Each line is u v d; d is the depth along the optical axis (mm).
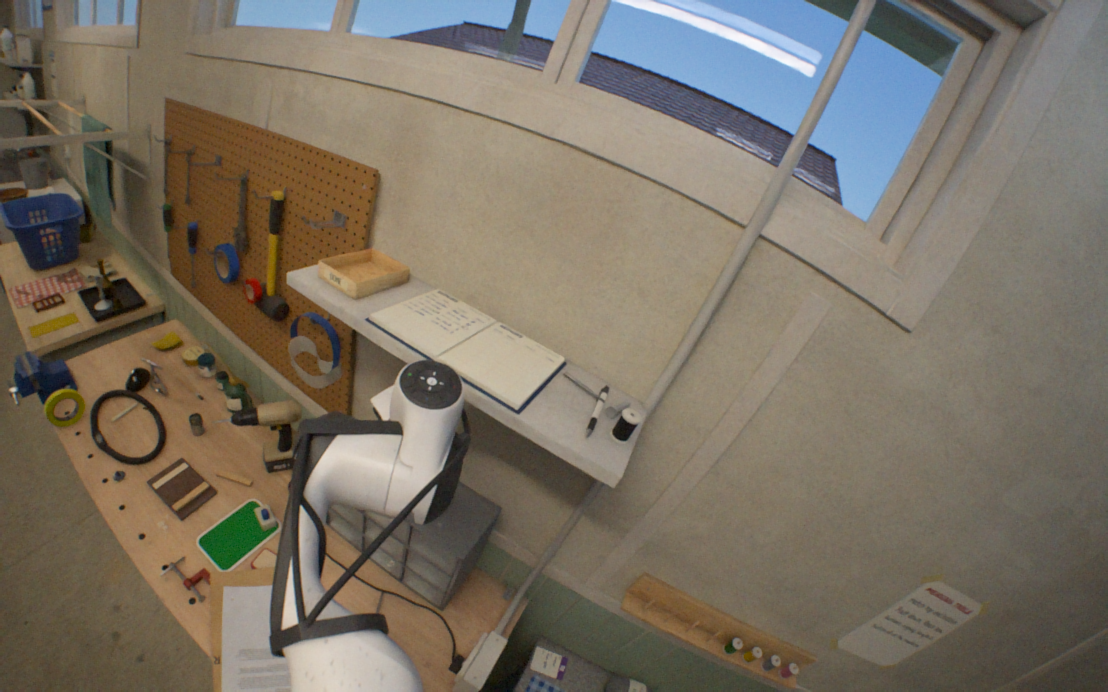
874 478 541
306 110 658
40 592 850
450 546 760
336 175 668
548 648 1061
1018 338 370
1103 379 317
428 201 647
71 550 1036
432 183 630
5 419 1182
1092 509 371
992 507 463
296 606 251
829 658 730
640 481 720
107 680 807
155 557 668
